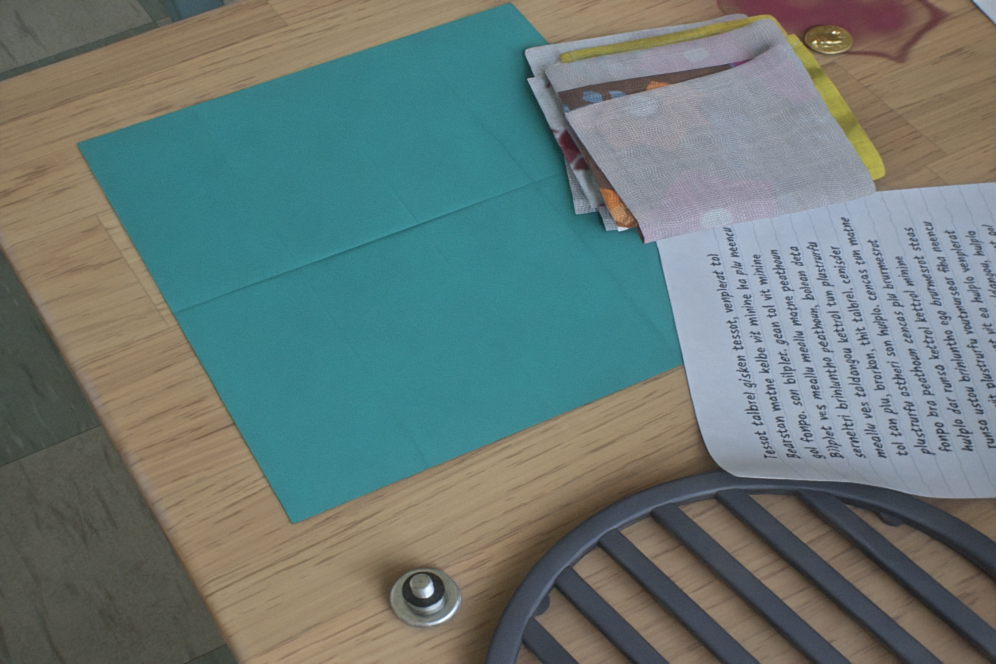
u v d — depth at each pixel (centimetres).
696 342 42.1
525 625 35.5
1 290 132.4
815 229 44.8
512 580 37.5
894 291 43.2
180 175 47.0
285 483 39.4
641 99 46.5
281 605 37.2
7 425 122.8
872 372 41.4
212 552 38.2
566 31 51.1
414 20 51.7
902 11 51.3
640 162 44.6
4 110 49.2
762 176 44.1
